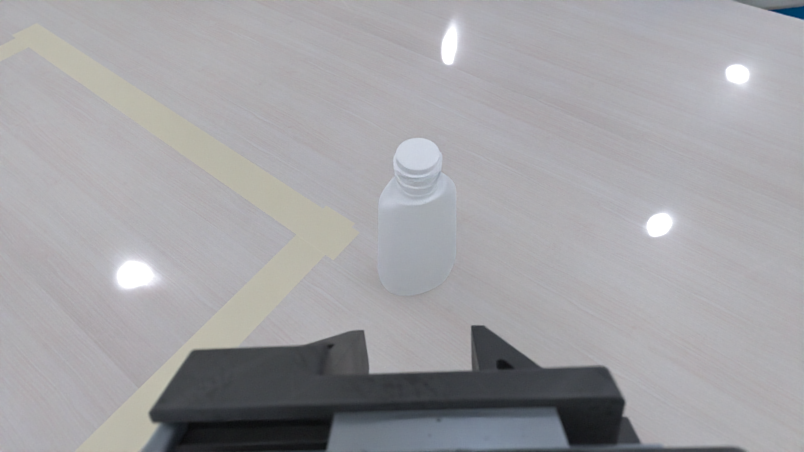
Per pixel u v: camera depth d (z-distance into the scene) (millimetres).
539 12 510
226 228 348
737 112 405
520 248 329
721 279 310
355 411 77
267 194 367
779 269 313
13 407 275
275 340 295
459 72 452
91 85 458
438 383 79
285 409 78
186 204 364
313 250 334
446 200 227
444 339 291
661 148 383
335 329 298
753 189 354
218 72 464
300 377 83
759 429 255
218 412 79
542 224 341
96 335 301
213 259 332
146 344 296
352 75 454
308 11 527
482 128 404
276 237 342
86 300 316
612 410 75
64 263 334
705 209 344
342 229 344
